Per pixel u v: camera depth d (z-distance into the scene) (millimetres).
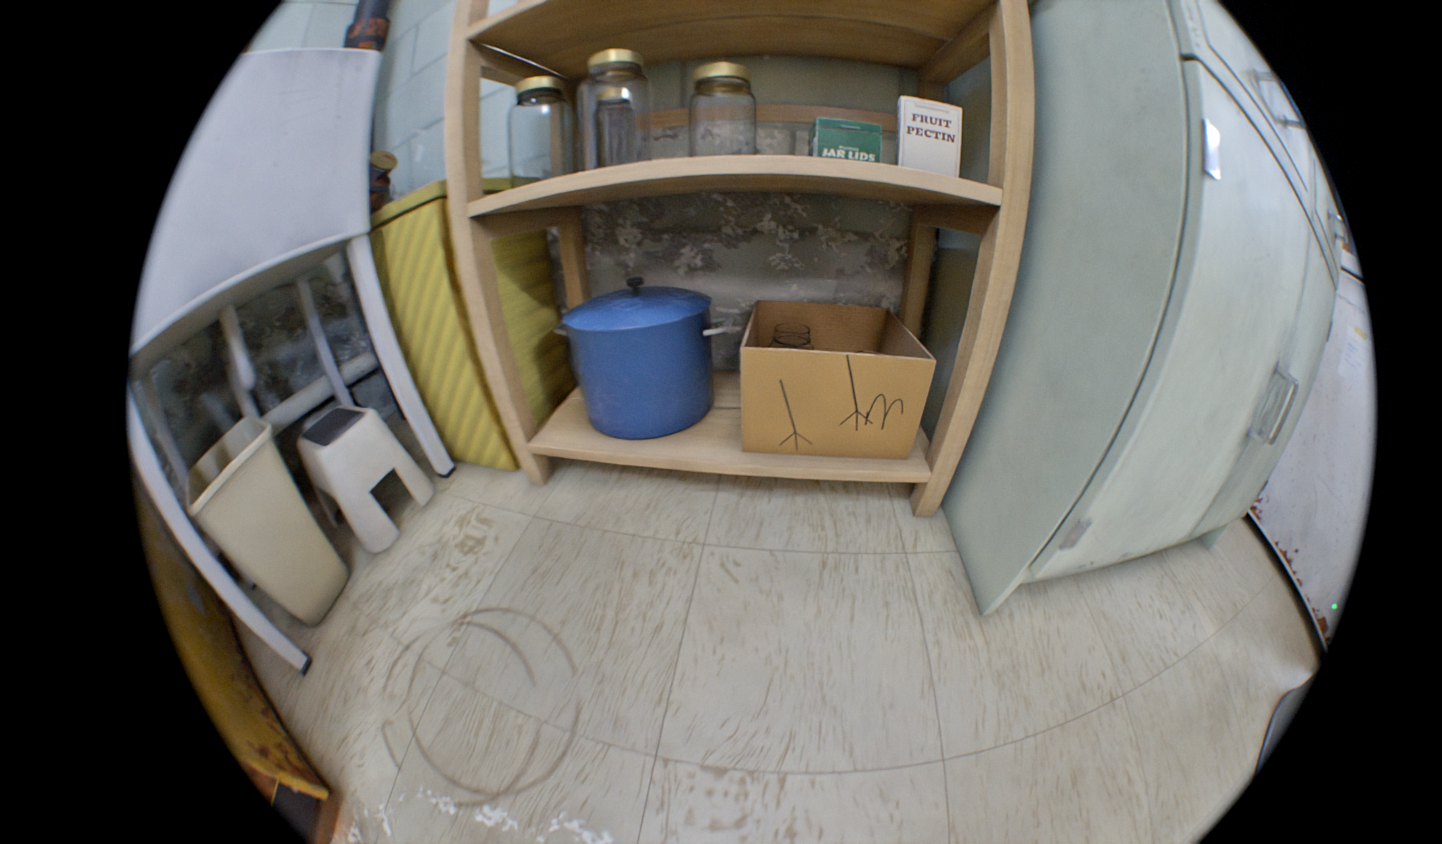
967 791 182
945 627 369
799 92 477
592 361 490
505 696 269
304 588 214
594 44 331
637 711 288
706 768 239
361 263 326
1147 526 244
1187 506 225
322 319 492
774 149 543
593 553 476
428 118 464
